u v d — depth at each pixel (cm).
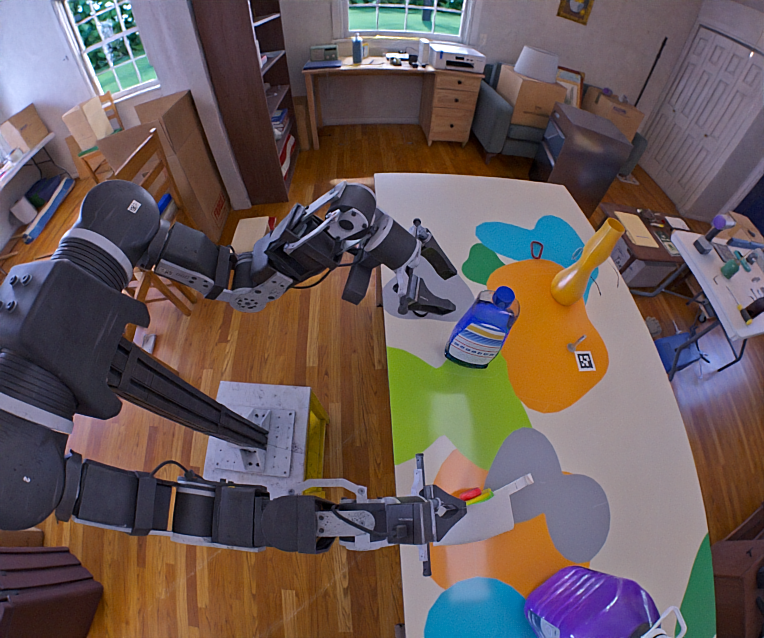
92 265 23.2
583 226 89.5
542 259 79.6
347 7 187.5
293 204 210.0
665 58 186.5
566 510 45.5
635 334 66.9
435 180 97.7
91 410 22.1
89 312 22.1
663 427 53.0
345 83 248.7
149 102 131.7
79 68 161.3
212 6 92.1
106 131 209.5
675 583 32.9
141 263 34.4
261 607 84.6
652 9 145.8
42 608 40.8
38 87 154.3
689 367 144.8
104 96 195.0
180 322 154.7
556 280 69.4
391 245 36.8
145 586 80.5
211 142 157.8
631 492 45.9
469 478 49.9
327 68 193.3
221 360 143.8
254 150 171.4
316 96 251.4
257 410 84.6
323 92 254.6
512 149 231.4
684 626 15.1
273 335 152.6
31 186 226.0
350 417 131.8
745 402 127.6
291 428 82.9
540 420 55.6
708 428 121.4
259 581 90.8
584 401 57.5
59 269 18.1
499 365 62.2
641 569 36.5
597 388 59.0
